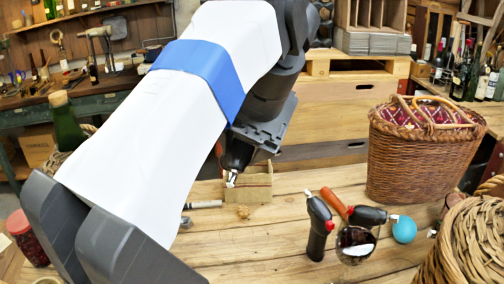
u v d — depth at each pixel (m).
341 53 1.601
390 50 1.558
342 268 0.590
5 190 2.165
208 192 0.825
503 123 1.121
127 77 1.811
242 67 0.207
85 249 0.112
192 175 0.181
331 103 1.712
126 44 2.129
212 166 2.427
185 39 0.189
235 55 0.195
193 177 0.183
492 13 1.930
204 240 0.677
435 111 0.718
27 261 0.591
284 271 0.596
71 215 0.150
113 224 0.115
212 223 0.724
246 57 0.207
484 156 1.560
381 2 1.487
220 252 0.646
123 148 0.145
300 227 0.701
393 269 0.569
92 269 0.113
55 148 0.514
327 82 1.638
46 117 1.767
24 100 1.645
